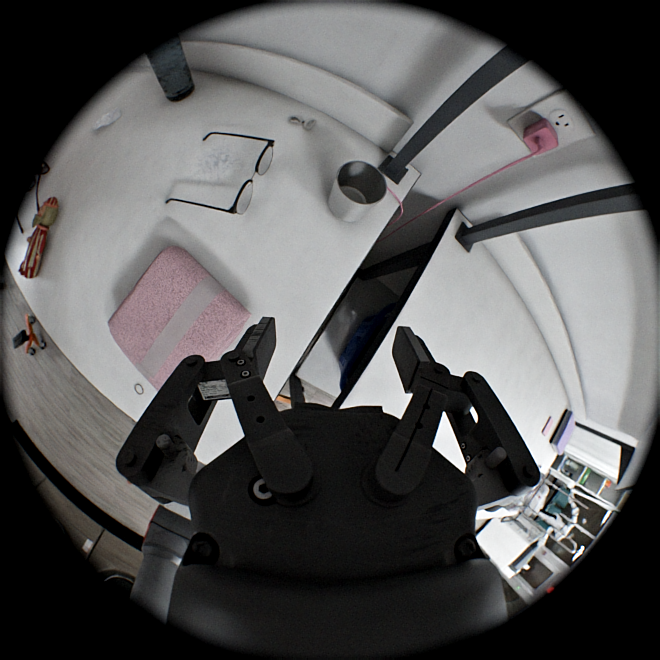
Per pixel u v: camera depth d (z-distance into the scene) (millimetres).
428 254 374
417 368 98
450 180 318
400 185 331
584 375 452
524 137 128
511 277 404
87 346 241
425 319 372
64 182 159
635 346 183
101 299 242
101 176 198
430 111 204
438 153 277
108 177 205
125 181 220
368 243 333
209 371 84
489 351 423
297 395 769
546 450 644
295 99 265
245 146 266
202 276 255
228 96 234
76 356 234
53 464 740
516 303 432
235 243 290
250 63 182
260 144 271
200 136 242
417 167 337
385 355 363
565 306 346
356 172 267
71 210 187
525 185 214
